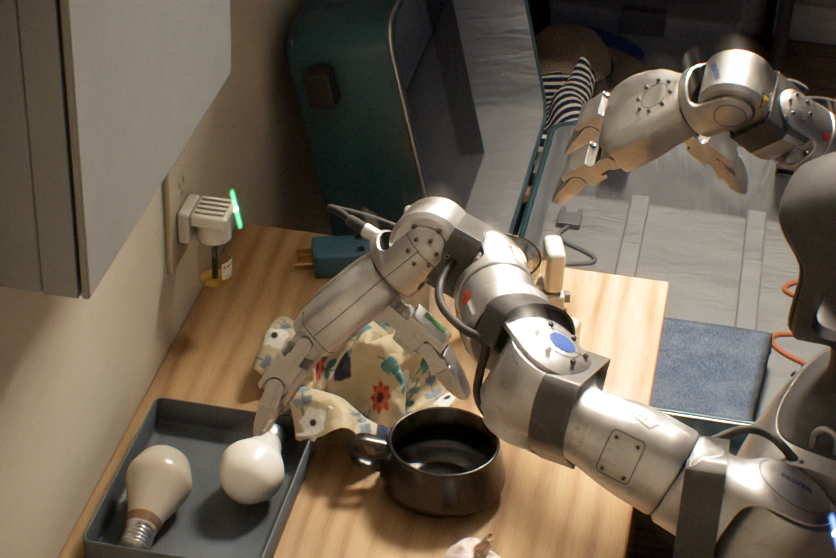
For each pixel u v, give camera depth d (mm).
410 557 1571
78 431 1567
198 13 1411
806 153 1572
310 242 1970
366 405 1709
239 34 1901
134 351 1694
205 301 1873
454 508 1589
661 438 1261
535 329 1297
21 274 1251
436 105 2411
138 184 1322
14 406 1407
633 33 3821
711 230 2720
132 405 1711
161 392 1747
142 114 1309
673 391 2309
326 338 1429
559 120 2926
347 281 1424
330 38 1996
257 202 2078
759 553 1252
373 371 1694
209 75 1465
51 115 1178
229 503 1617
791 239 1264
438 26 2557
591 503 1636
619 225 2722
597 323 1865
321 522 1603
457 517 1596
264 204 2112
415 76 2465
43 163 1199
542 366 1278
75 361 1533
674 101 1561
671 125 1563
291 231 1987
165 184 1707
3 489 1409
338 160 2064
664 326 2417
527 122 2701
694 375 2346
